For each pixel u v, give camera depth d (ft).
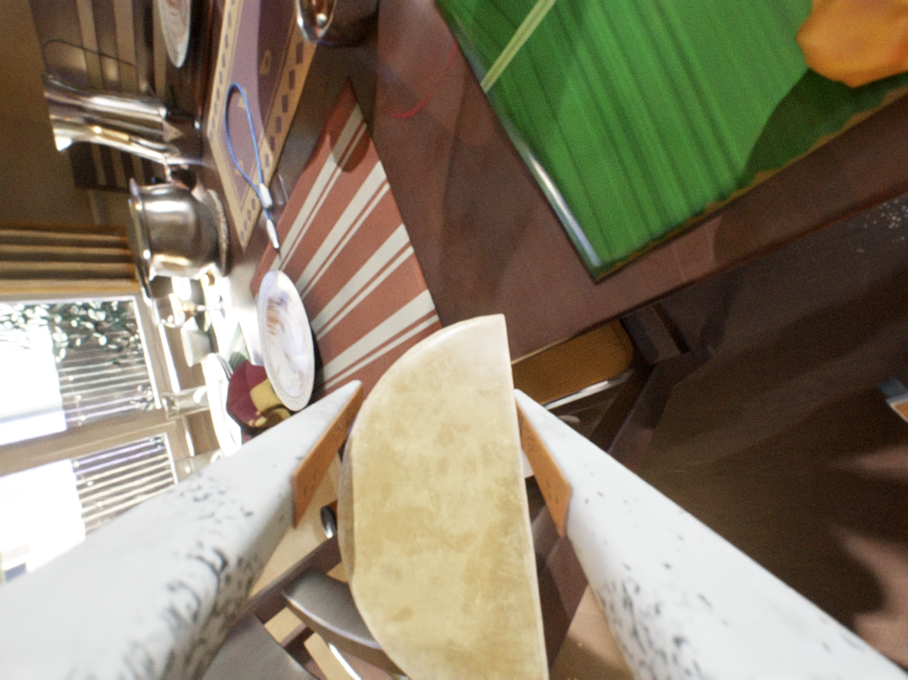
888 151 0.345
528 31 0.580
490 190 0.690
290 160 1.314
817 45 0.313
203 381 6.370
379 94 0.886
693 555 0.196
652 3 0.457
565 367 1.642
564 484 0.268
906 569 1.964
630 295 0.536
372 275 1.028
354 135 0.984
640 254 0.512
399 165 0.874
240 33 1.457
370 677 2.420
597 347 1.519
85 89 1.804
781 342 2.187
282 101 1.275
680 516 0.231
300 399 1.464
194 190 2.524
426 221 0.835
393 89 0.846
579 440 0.336
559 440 0.332
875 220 1.852
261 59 1.351
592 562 0.222
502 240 0.688
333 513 2.733
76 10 3.036
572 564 0.630
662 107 0.466
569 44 0.537
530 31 0.577
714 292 2.389
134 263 6.423
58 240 5.495
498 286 0.712
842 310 1.985
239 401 1.667
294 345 1.528
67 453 5.043
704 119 0.437
